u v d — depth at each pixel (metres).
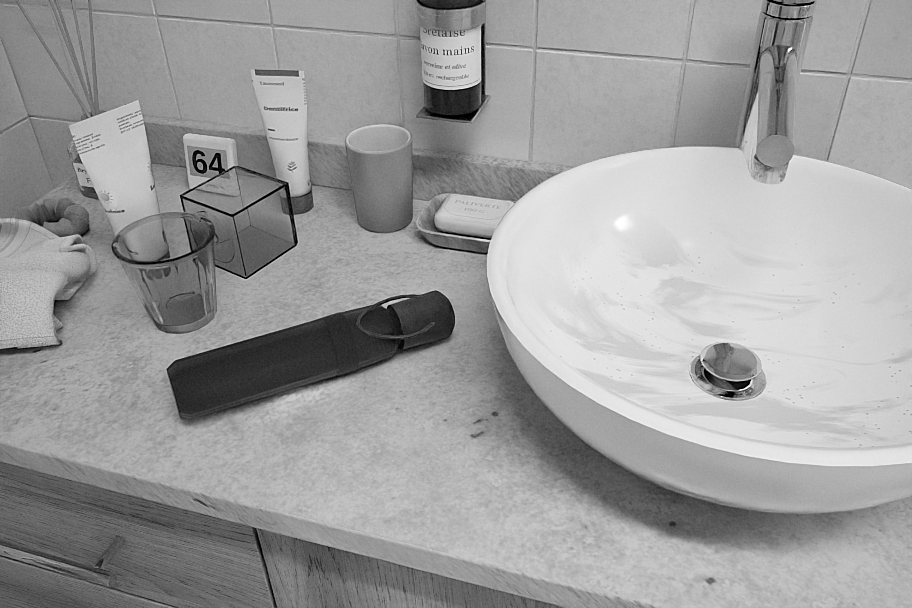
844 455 0.447
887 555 0.553
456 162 0.916
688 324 0.720
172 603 0.775
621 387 0.651
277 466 0.629
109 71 1.011
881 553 0.554
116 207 0.781
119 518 0.711
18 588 0.862
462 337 0.752
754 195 0.759
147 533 0.711
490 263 0.607
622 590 0.535
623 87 0.829
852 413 0.621
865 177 0.705
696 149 0.753
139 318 0.785
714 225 0.771
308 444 0.647
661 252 0.770
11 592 0.874
